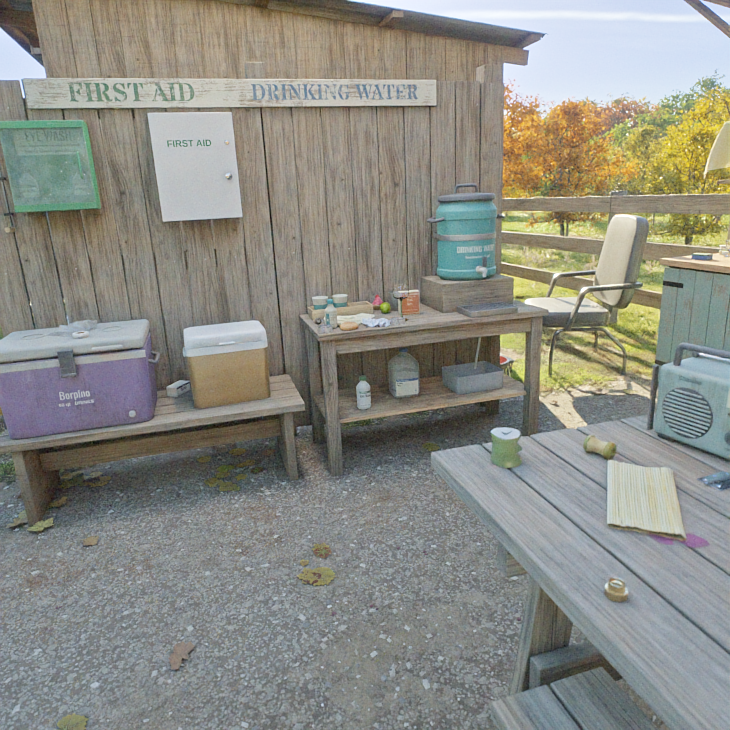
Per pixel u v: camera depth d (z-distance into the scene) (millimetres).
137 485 2776
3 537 2386
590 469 1152
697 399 1177
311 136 2810
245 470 2876
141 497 2659
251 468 2895
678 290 3356
